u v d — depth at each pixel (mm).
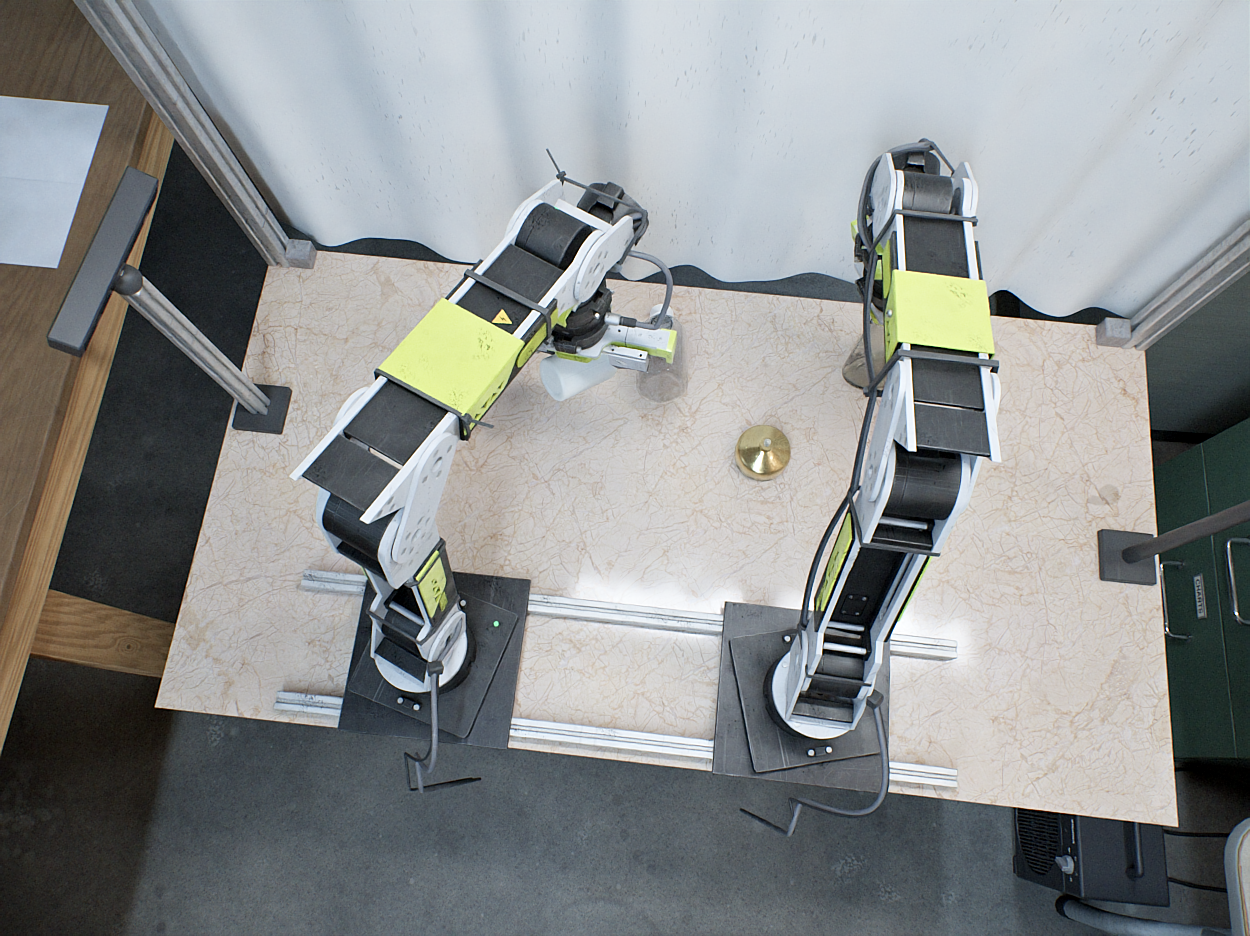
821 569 1034
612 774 1634
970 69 776
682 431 1085
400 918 1565
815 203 995
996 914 1564
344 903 1573
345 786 1630
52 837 1607
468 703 951
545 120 895
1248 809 1614
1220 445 1464
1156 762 970
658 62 797
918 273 668
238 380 1009
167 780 1634
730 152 910
